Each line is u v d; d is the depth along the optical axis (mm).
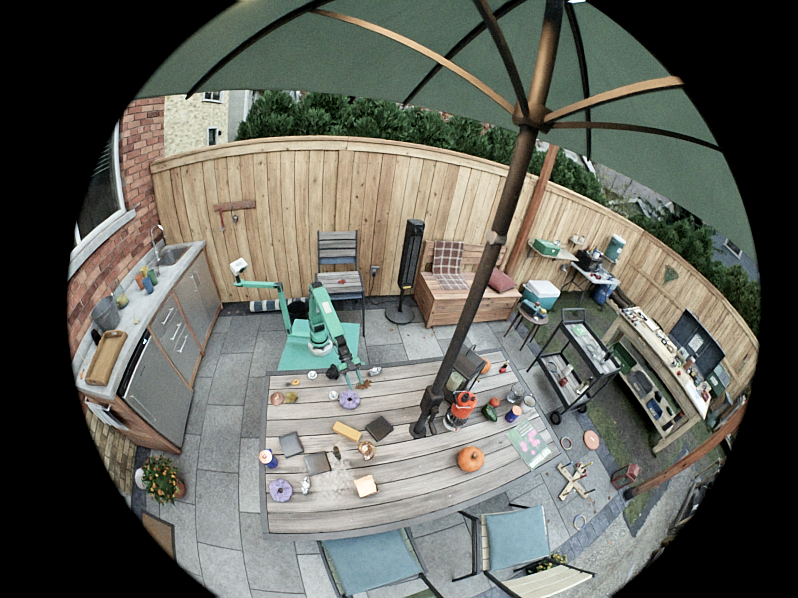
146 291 1143
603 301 4191
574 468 1615
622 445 1770
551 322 3374
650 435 1836
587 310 3926
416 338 2664
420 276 2935
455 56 572
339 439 1006
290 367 1443
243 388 1747
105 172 718
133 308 984
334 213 2252
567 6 168
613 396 2338
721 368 1782
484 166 2310
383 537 827
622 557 766
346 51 491
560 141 954
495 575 920
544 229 3120
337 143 1807
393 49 519
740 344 1532
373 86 806
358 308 2880
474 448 1001
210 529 769
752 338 1198
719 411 1675
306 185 1981
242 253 2162
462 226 2763
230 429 1430
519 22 309
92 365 513
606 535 1019
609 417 2078
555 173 3575
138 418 738
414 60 608
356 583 604
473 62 579
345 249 2404
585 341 1945
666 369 1703
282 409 1048
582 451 1752
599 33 200
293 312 2533
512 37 384
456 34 434
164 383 1100
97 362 559
